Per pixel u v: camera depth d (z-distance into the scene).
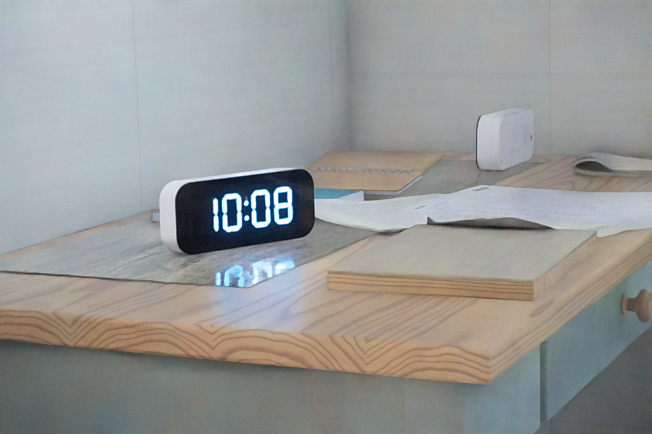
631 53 2.148
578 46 2.178
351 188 1.870
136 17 1.791
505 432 1.310
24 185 1.611
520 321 1.202
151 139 1.833
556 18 2.184
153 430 1.307
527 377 1.359
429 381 1.178
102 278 1.413
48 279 1.415
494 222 1.505
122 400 1.316
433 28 2.263
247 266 1.442
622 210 1.695
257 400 1.260
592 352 1.531
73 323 1.269
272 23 2.101
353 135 2.343
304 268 1.433
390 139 2.319
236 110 2.019
